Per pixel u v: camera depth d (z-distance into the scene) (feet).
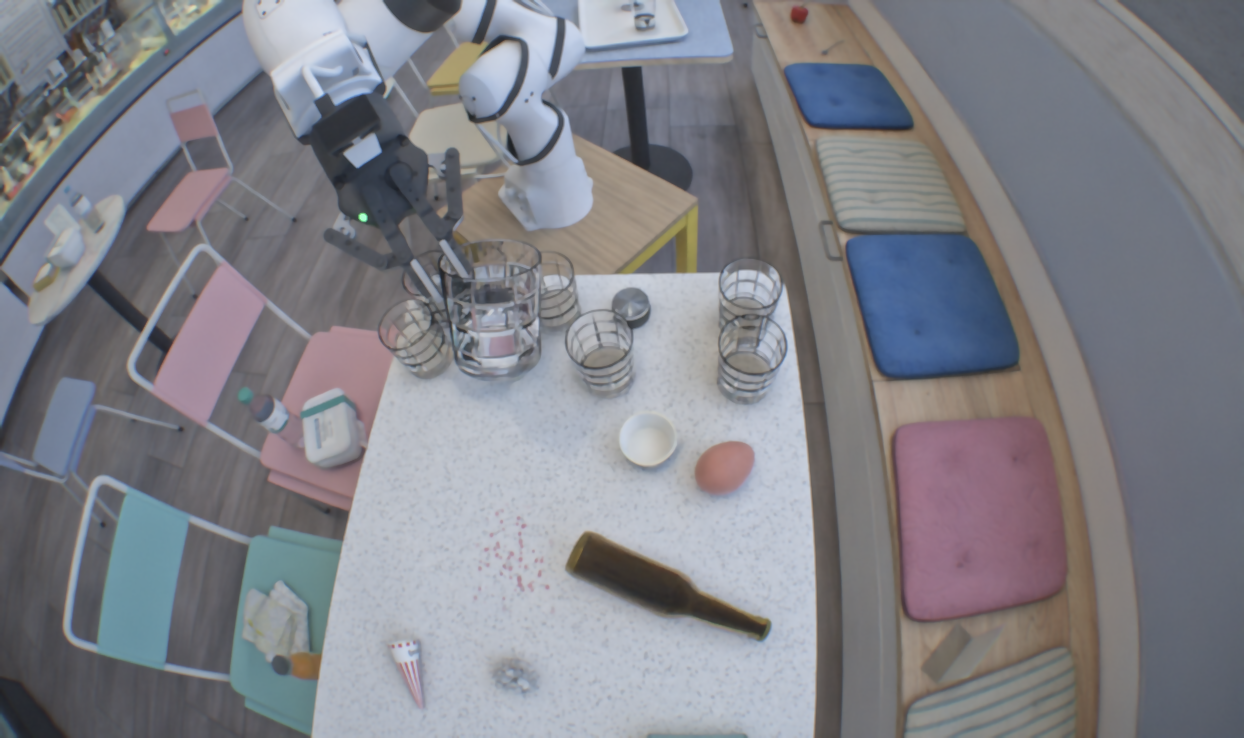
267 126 9.670
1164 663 0.894
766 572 1.644
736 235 5.872
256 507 4.374
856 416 3.389
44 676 2.413
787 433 1.972
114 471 4.679
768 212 6.037
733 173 6.537
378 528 1.904
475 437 2.136
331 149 0.946
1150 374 1.668
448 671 1.516
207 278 6.771
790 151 5.470
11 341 5.650
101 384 5.686
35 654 2.591
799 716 1.276
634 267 3.262
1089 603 1.747
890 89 4.785
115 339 6.275
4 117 8.133
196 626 3.466
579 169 3.294
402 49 1.432
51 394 5.688
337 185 1.200
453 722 1.382
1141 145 1.727
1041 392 2.706
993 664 1.762
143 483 4.567
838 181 3.999
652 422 2.011
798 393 2.073
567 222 3.366
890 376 2.978
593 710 1.397
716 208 6.178
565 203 3.277
